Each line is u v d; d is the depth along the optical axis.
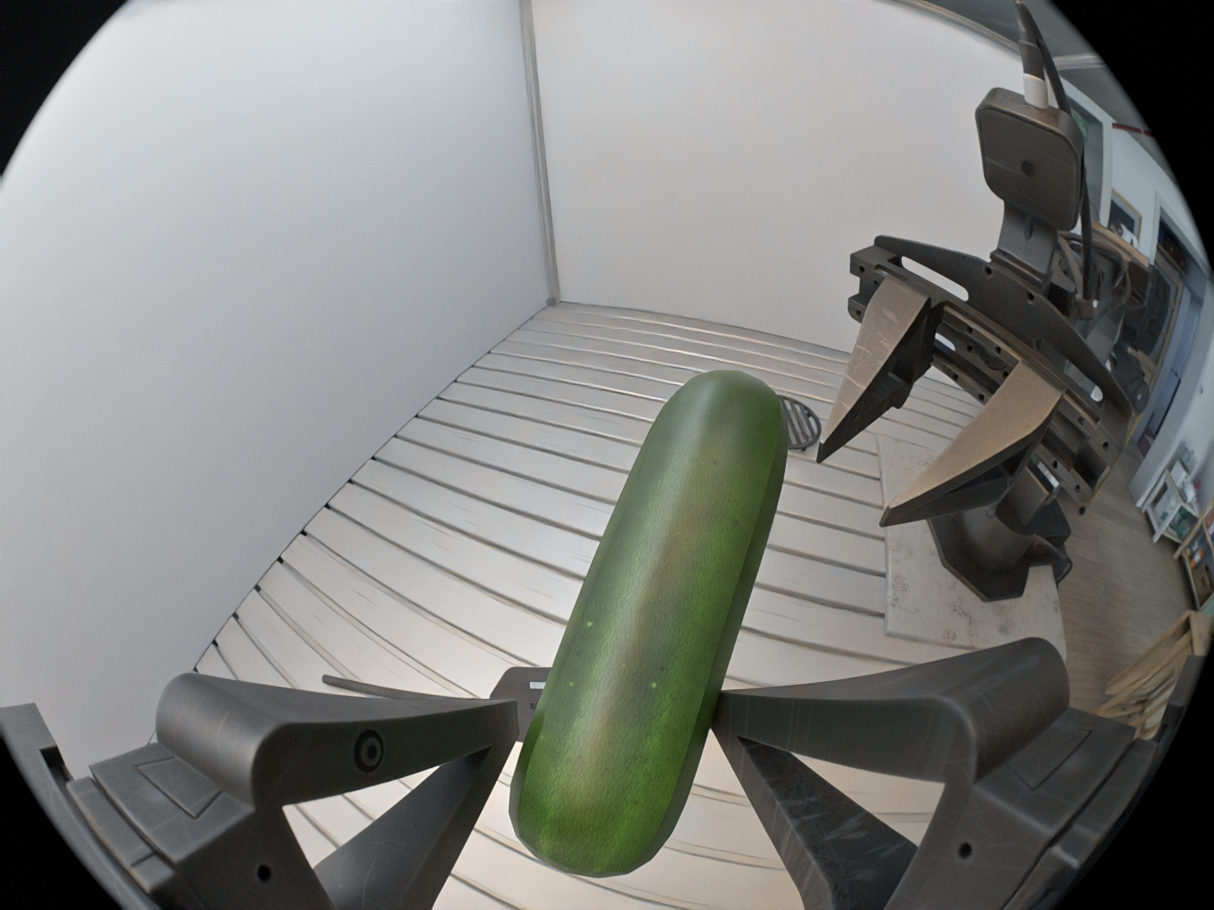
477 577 0.451
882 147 0.468
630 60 0.548
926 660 0.309
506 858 0.227
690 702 0.074
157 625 0.278
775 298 0.783
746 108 0.542
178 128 0.164
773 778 0.054
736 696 0.072
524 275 0.878
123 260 0.180
